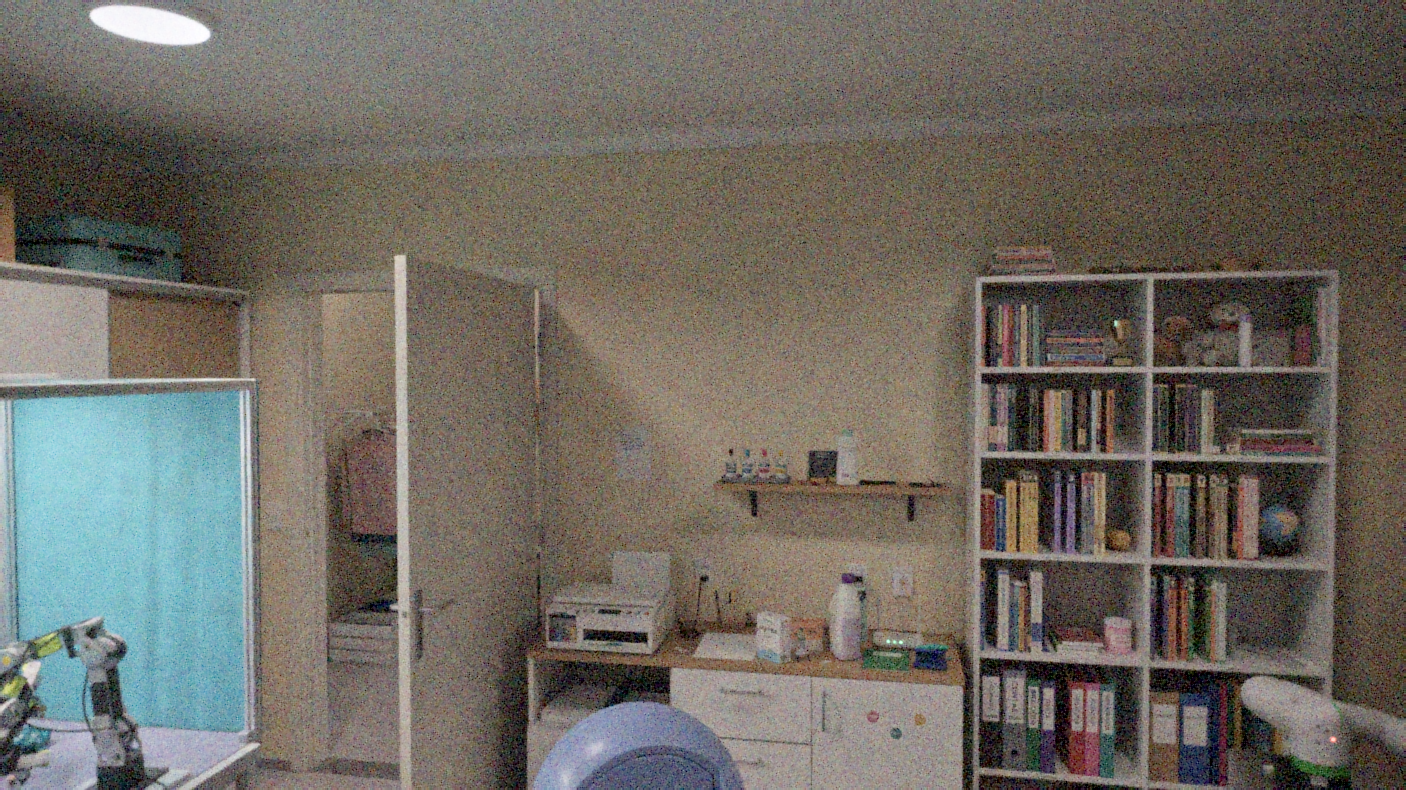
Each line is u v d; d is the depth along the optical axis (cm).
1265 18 245.4
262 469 401.0
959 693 296.6
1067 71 289.2
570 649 326.8
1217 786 300.3
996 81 299.3
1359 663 319.6
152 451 258.9
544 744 324.7
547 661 341.3
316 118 342.2
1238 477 302.9
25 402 265.1
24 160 357.4
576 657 321.4
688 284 362.2
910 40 261.4
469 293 310.9
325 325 552.1
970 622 324.8
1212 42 263.5
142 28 242.2
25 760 203.5
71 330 310.3
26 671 228.1
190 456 257.0
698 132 356.1
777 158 354.2
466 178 379.2
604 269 368.7
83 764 236.2
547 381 373.6
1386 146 314.0
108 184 396.4
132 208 409.1
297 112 334.1
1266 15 243.3
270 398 399.3
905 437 347.5
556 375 372.9
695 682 313.5
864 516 351.2
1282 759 250.1
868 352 349.4
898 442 348.1
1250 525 297.2
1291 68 286.7
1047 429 308.4
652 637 319.5
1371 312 316.1
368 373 598.7
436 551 287.2
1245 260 298.3
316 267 393.5
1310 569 292.3
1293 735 246.8
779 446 356.9
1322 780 240.6
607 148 366.2
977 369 310.1
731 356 359.6
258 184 397.8
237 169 398.7
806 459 355.0
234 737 253.2
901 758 300.7
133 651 261.9
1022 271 318.0
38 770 232.7
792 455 356.0
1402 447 315.3
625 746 177.1
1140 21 247.3
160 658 260.5
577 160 369.8
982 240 340.3
